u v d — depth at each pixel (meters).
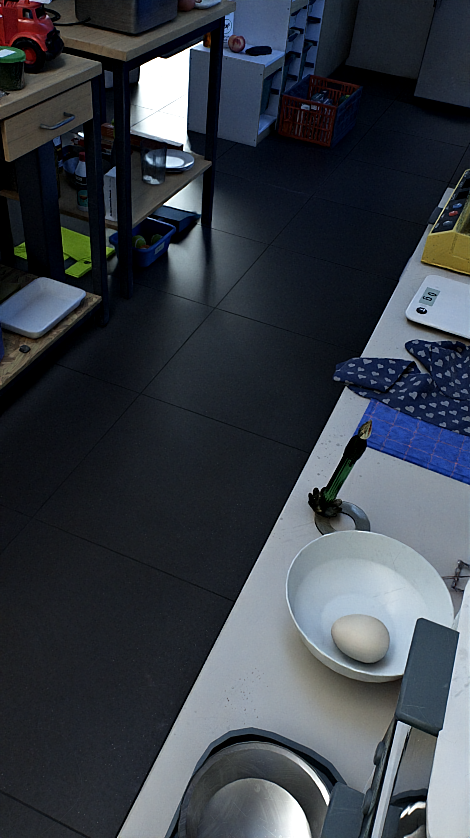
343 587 0.780
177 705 1.583
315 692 0.697
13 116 1.788
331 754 0.654
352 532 0.776
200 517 1.991
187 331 2.661
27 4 1.845
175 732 0.655
